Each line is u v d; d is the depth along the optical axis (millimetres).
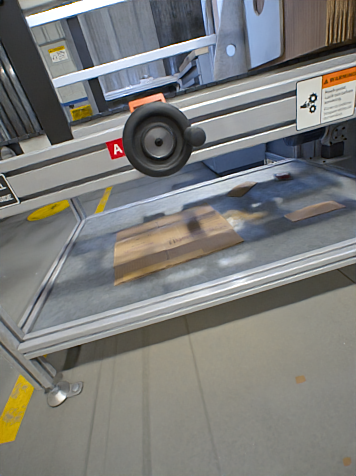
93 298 578
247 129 348
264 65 581
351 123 952
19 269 1286
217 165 1682
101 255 760
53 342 486
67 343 494
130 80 3061
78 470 451
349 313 599
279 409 461
